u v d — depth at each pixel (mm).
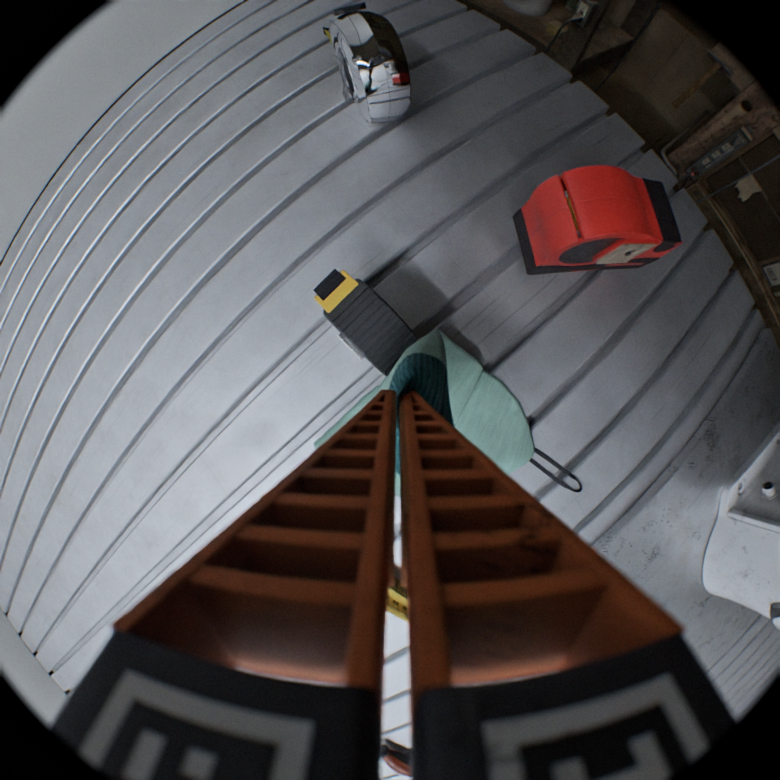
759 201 577
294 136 234
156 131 238
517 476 234
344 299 178
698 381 221
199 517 249
